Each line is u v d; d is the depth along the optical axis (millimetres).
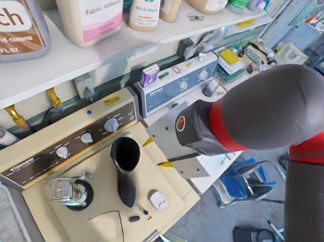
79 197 647
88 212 692
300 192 238
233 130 194
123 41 414
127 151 772
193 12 573
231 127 195
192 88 1164
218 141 228
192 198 852
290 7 2296
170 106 1078
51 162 699
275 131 159
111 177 787
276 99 151
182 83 1033
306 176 234
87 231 658
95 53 374
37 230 725
